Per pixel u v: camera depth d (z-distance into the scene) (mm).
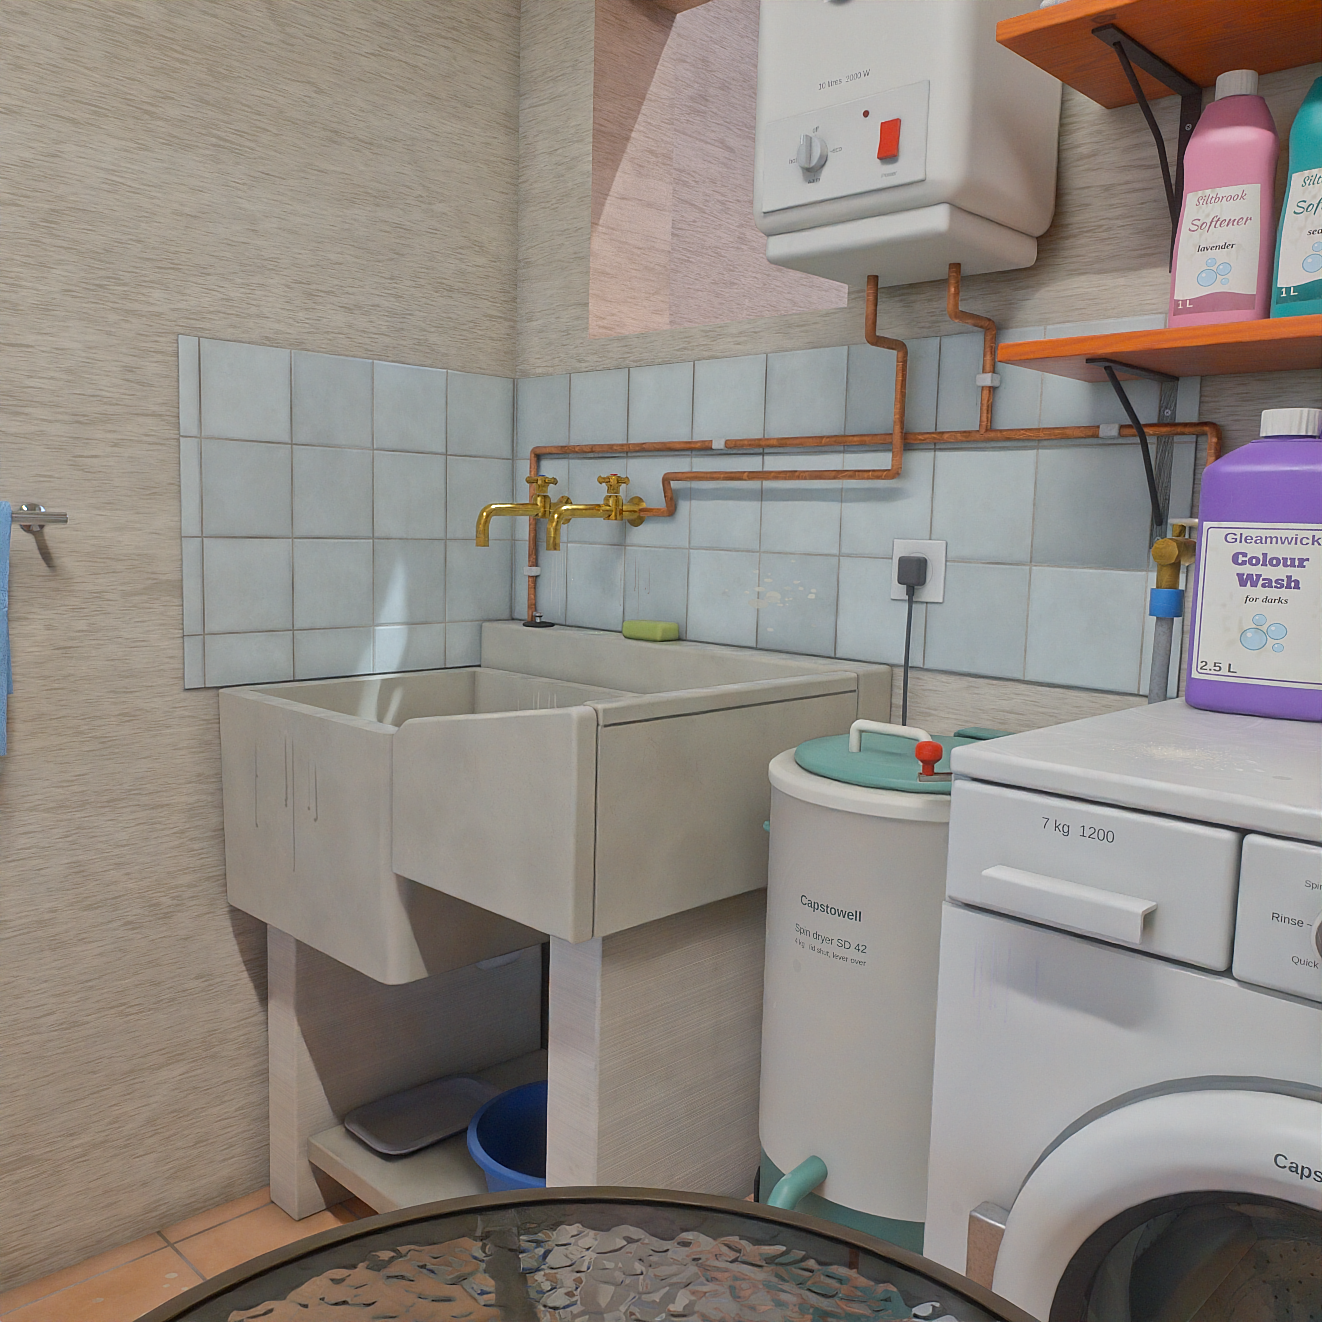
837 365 1717
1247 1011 787
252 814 1795
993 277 1546
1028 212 1406
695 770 1407
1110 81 1336
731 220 2609
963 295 1578
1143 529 1425
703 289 2567
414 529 2099
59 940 1741
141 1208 1870
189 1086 1907
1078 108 1454
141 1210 1870
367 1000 1978
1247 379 1339
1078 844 858
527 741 1320
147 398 1754
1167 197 1343
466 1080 2083
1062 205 1476
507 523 2244
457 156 2093
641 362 2001
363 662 2052
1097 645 1474
